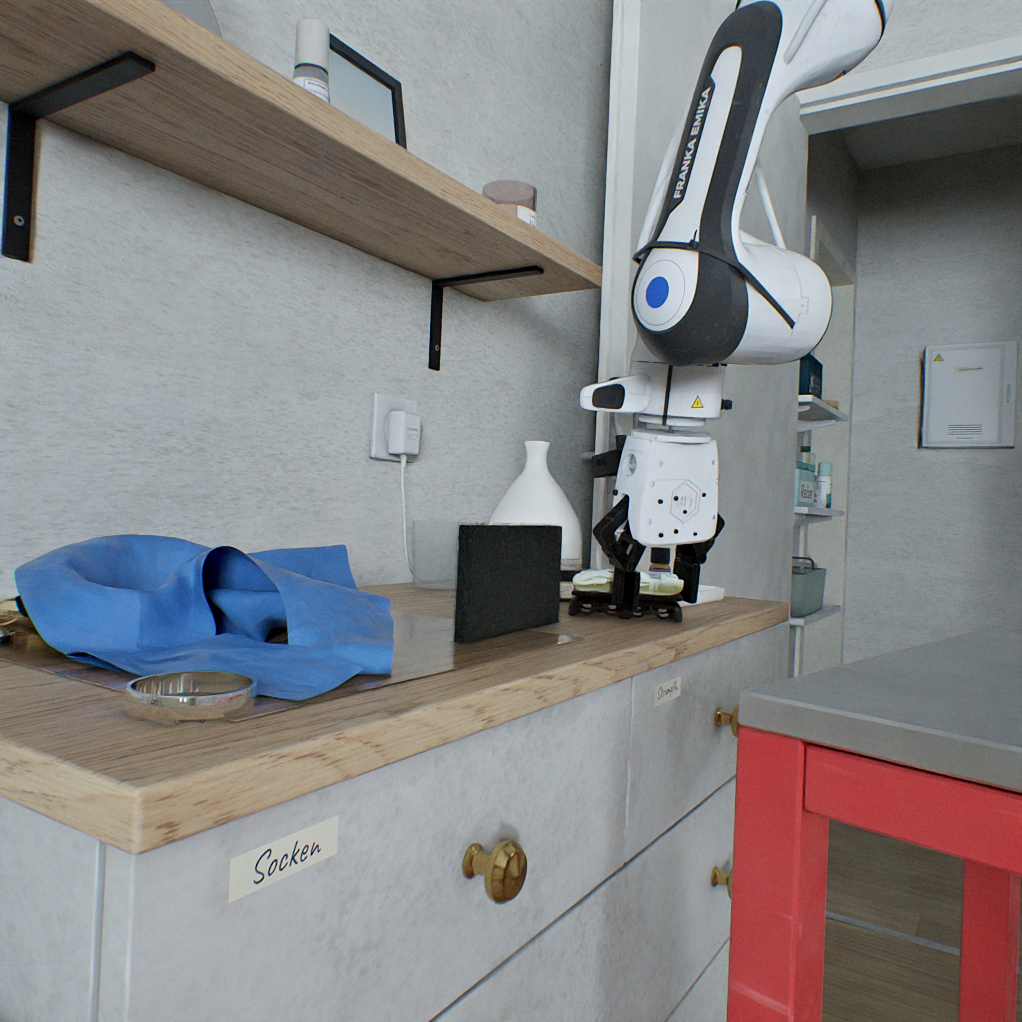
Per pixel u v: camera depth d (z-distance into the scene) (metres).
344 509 1.017
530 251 0.999
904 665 0.457
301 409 0.953
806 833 0.356
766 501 1.916
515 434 1.343
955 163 3.501
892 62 1.990
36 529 0.705
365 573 1.052
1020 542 3.330
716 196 0.596
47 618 0.513
